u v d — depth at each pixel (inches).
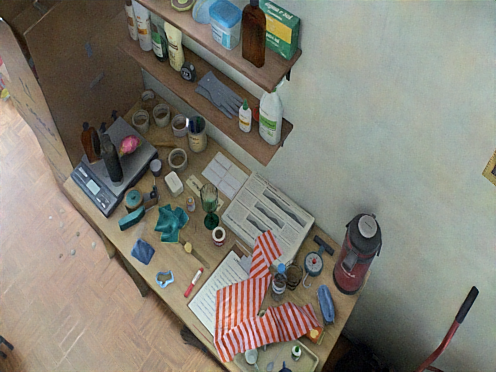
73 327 100.33
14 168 122.88
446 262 60.78
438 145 50.61
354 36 51.02
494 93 40.90
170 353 97.55
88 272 107.10
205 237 78.14
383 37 47.99
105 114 90.58
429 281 66.14
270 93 55.53
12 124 131.19
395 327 81.30
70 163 87.95
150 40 76.77
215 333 69.65
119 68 88.14
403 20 44.72
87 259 108.79
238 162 85.70
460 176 50.49
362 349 81.07
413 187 57.80
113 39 82.89
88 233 112.32
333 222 76.98
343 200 71.27
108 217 80.33
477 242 53.95
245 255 76.19
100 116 89.46
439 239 59.36
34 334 99.29
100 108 88.40
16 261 108.50
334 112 61.21
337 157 66.30
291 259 74.13
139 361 96.66
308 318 68.42
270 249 74.95
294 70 62.26
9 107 134.80
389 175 60.07
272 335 66.11
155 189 81.43
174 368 95.93
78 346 98.15
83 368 95.71
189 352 97.64
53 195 118.08
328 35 53.93
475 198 50.41
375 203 65.71
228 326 70.15
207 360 96.76
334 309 71.39
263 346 68.64
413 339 78.90
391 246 68.60
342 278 70.00
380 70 51.05
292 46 56.25
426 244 62.04
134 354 97.42
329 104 61.03
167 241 77.79
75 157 88.00
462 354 69.75
